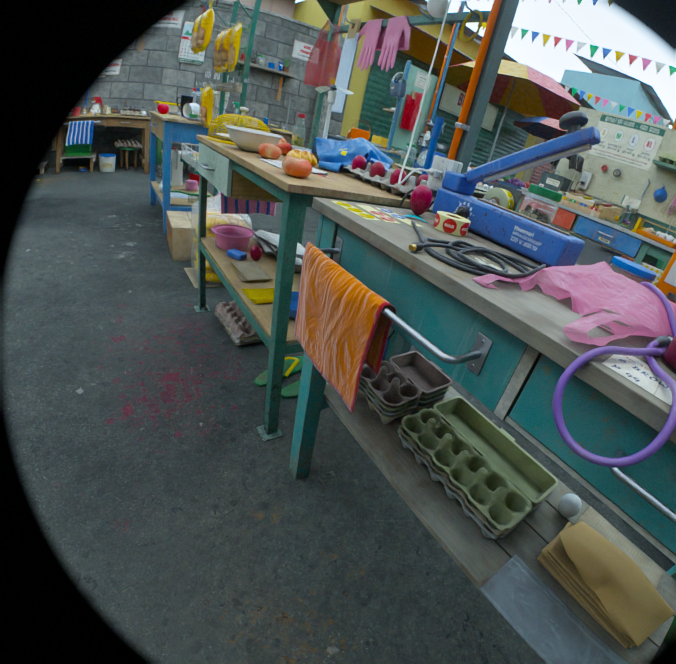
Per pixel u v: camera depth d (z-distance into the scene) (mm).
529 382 383
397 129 3487
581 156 2409
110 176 3244
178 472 878
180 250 1917
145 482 824
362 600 739
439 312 468
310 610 693
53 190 2532
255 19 1470
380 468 711
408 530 922
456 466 672
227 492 874
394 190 928
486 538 622
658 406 268
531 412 386
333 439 1128
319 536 844
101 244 1876
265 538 802
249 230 1433
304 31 4166
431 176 872
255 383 1244
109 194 2717
